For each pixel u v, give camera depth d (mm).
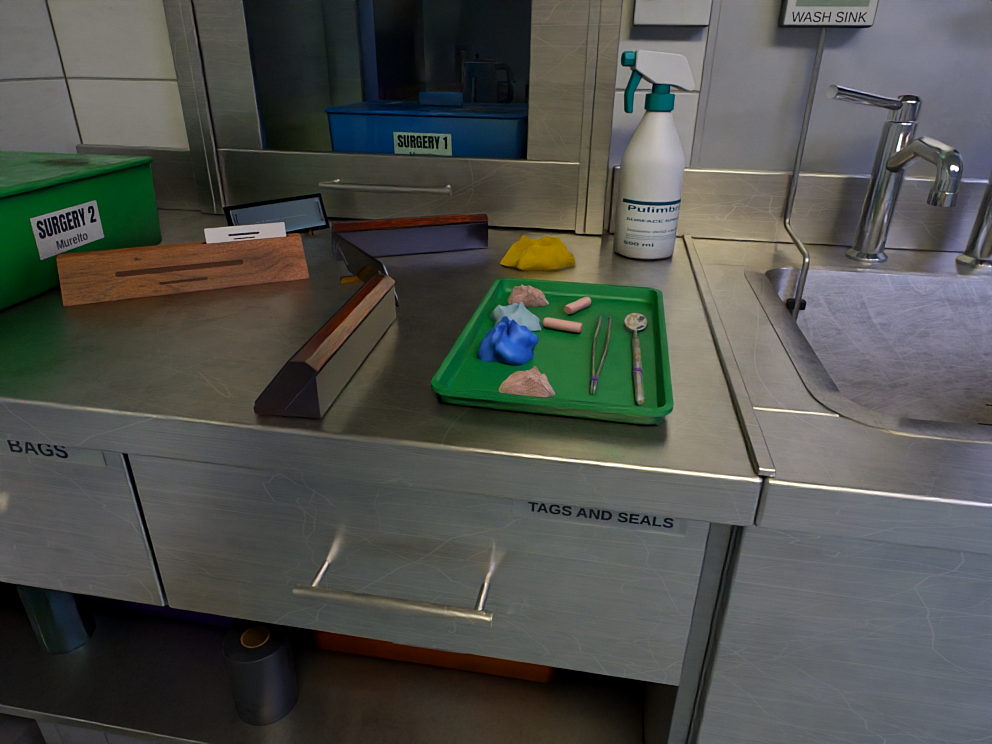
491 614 513
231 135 1028
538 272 820
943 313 836
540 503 501
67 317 664
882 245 874
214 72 991
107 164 811
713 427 483
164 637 925
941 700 516
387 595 572
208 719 813
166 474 556
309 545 563
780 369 575
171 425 491
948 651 495
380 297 609
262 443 483
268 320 663
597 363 574
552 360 578
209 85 1000
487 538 526
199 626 944
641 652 549
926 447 462
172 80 1037
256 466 493
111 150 1084
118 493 576
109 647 909
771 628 515
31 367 559
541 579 534
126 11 1002
